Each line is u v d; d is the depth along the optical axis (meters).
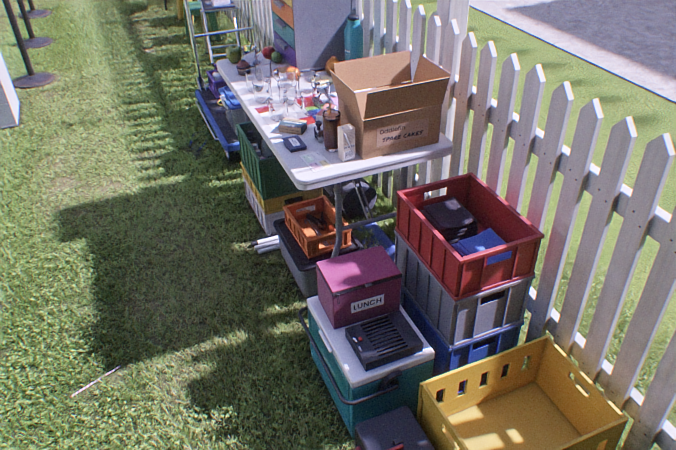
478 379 1.872
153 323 2.386
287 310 2.428
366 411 1.869
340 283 1.862
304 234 2.377
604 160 1.557
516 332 1.998
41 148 3.606
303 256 2.420
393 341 1.836
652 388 1.601
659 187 1.417
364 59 2.074
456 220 1.954
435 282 1.870
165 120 3.891
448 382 1.810
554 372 1.908
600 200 1.607
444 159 2.368
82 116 3.962
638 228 1.507
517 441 1.848
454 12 2.177
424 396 1.766
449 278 1.770
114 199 3.115
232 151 3.366
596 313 1.737
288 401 2.068
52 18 5.756
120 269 2.664
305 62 2.601
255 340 2.302
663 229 1.457
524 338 2.265
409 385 1.887
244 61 2.609
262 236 2.846
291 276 2.603
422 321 2.045
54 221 2.972
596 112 1.542
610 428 1.635
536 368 1.986
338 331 1.924
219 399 2.057
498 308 1.884
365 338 1.848
